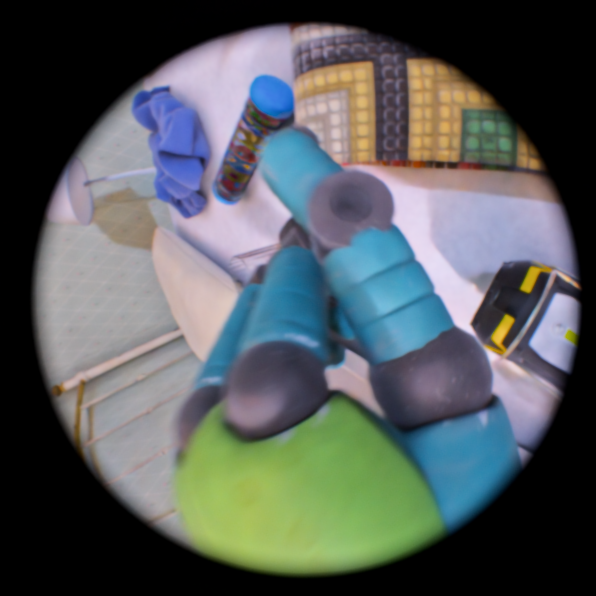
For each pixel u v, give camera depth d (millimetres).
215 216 531
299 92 171
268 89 215
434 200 186
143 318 993
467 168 152
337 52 142
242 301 70
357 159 175
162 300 1024
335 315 101
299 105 177
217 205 498
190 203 487
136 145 747
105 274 834
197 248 725
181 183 411
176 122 369
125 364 969
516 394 186
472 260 180
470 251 179
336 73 150
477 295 188
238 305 69
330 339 111
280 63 235
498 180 146
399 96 145
